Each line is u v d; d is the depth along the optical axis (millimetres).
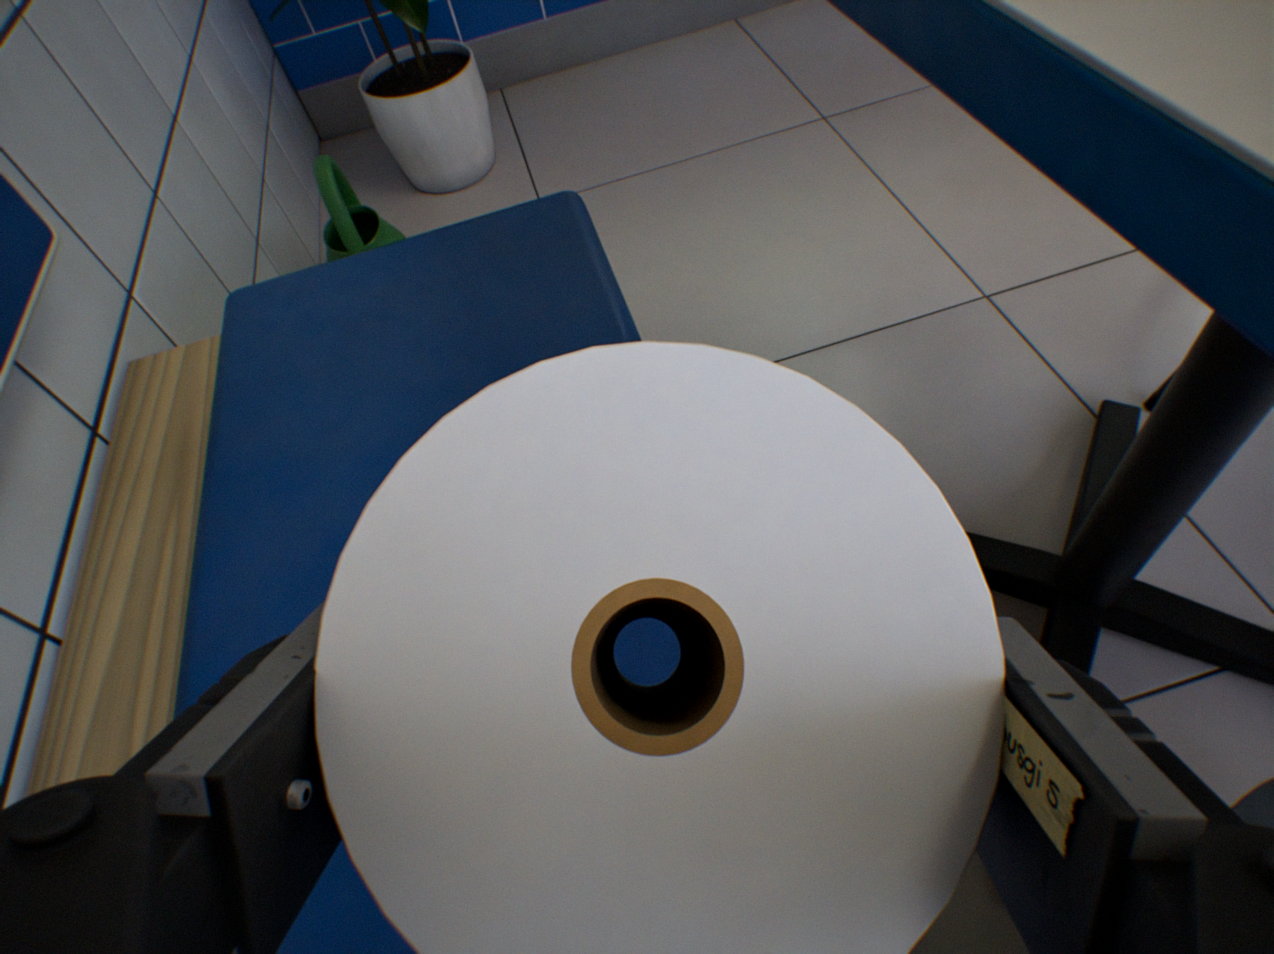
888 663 76
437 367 555
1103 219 144
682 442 81
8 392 562
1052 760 65
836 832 73
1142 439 598
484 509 80
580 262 603
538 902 72
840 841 73
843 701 75
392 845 73
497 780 74
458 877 72
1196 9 139
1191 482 584
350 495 494
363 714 76
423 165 1488
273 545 479
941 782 74
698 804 73
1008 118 160
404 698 76
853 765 74
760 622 77
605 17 1731
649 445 81
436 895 72
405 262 642
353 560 79
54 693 504
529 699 76
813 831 73
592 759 74
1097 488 852
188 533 570
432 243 653
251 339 613
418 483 80
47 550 552
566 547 79
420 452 81
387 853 73
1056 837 65
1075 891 62
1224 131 117
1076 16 144
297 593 454
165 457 625
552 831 73
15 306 515
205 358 697
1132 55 133
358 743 75
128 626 527
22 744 482
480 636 77
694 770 74
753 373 83
